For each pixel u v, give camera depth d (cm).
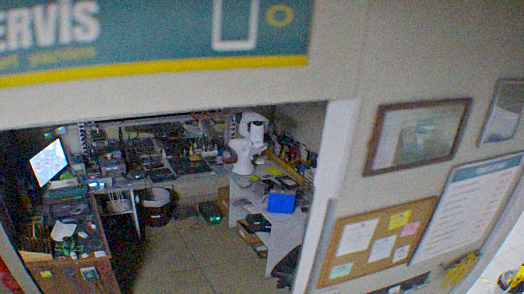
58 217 265.3
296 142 366.2
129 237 355.6
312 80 97.3
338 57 96.5
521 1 111.7
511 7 111.1
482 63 118.6
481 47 114.6
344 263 146.0
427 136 125.1
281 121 387.0
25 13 62.8
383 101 110.0
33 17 64.0
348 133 110.9
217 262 332.4
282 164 362.1
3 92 69.7
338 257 141.9
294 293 160.3
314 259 139.5
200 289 298.7
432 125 123.2
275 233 289.3
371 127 113.6
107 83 78.2
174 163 357.6
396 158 124.6
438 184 143.8
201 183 410.7
